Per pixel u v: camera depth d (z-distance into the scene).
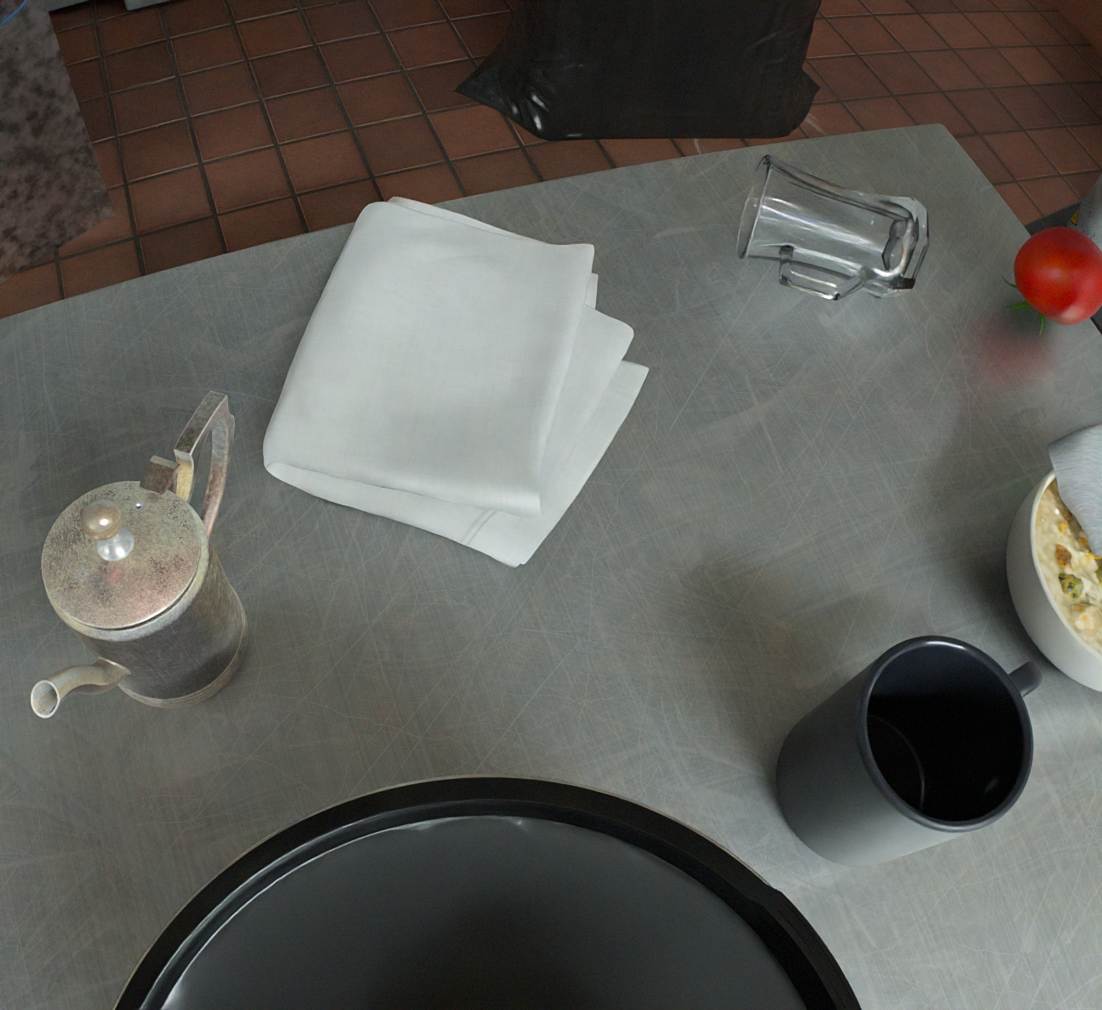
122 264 1.714
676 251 0.578
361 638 0.472
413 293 0.534
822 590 0.487
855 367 0.546
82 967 0.405
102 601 0.366
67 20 2.042
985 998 0.402
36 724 0.450
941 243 0.593
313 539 0.493
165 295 0.556
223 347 0.541
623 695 0.463
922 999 0.403
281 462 0.489
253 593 0.480
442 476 0.476
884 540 0.500
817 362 0.546
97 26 2.030
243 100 1.905
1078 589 0.433
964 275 0.582
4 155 1.487
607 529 0.498
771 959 0.297
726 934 0.302
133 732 0.450
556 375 0.508
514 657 0.469
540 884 0.310
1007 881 0.425
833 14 2.115
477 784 0.306
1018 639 0.478
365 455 0.484
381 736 0.452
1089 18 2.144
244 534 0.493
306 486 0.498
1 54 1.335
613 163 1.844
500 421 0.501
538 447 0.488
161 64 1.960
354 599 0.480
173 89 1.922
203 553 0.384
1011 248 0.595
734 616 0.480
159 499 0.387
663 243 0.580
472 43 1.995
